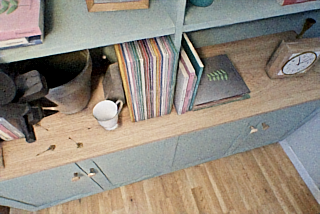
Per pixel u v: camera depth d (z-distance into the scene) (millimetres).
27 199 948
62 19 533
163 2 571
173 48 545
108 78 755
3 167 670
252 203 1227
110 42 506
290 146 1366
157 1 586
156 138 740
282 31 1090
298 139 1286
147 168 1069
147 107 713
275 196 1250
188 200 1231
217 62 884
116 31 509
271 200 1237
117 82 714
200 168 1339
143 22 530
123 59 519
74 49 494
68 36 496
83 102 761
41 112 439
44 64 755
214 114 799
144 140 735
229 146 1157
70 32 504
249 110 811
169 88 656
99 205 1210
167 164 1086
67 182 908
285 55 793
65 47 483
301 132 1251
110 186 1133
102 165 855
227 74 846
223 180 1298
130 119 782
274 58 858
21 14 463
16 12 467
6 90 336
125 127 763
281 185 1286
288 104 829
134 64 526
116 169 946
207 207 1212
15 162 685
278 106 823
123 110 804
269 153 1401
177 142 866
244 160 1372
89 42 489
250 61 963
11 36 442
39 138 734
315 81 899
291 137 1339
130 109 694
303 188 1278
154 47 546
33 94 377
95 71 915
